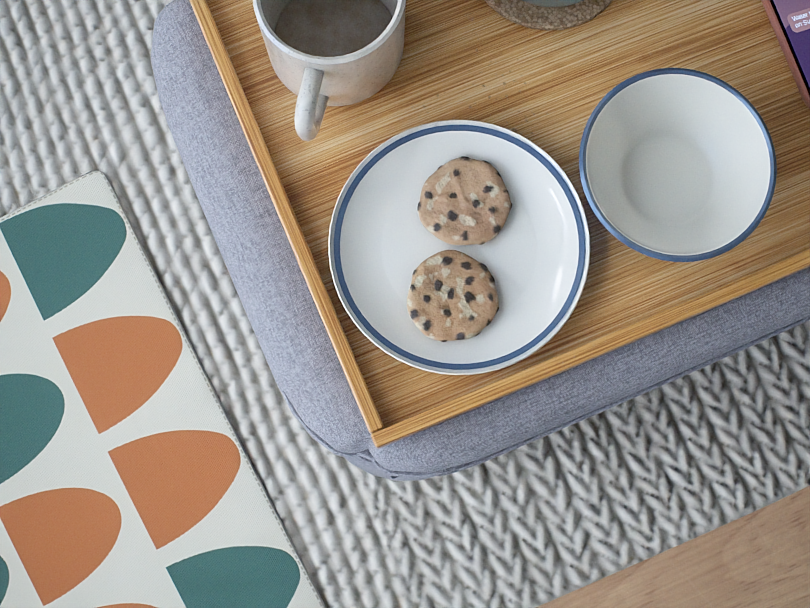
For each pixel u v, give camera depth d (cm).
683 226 86.4
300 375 87.9
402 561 126.3
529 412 87.6
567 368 85.2
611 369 87.7
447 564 126.3
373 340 85.1
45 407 127.3
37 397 127.4
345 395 87.1
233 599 125.3
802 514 127.6
